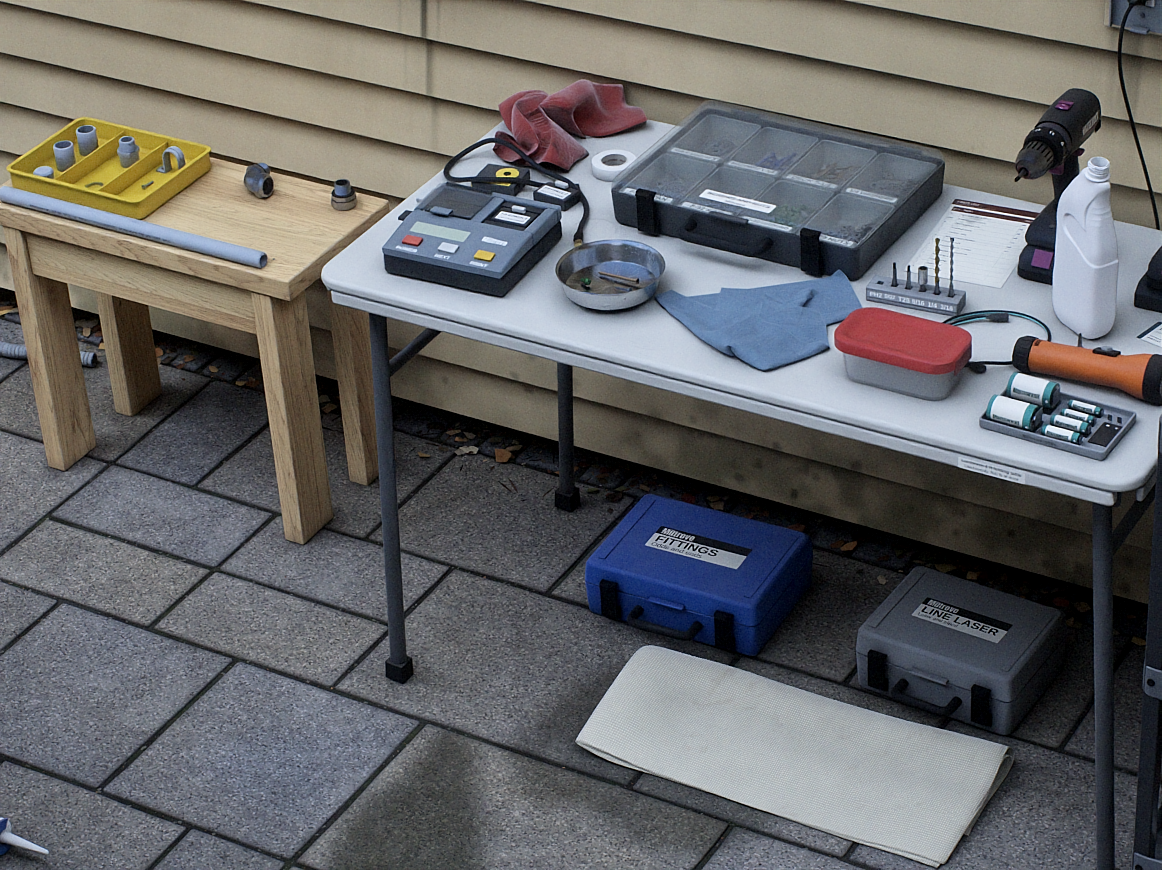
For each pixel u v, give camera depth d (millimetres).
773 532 4639
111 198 4726
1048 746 4327
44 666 4619
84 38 5041
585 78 4530
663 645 4576
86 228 4723
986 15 4095
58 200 4753
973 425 3711
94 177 4858
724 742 4341
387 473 4309
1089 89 4075
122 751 4432
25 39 5110
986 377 3802
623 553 4614
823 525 4821
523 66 4581
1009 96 4140
